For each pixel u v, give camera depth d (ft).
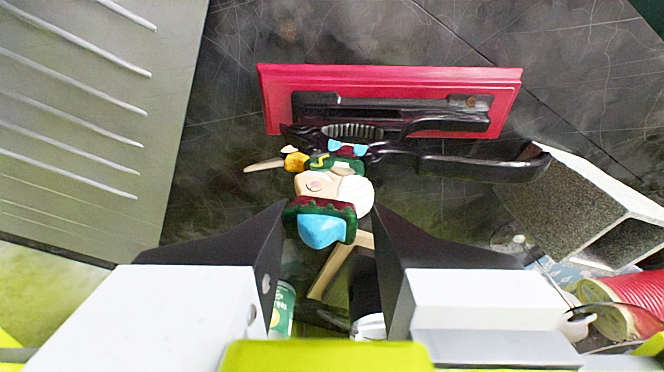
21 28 0.685
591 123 0.833
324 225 0.321
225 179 0.990
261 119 0.840
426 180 0.980
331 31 0.687
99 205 1.069
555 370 0.199
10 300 1.102
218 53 0.723
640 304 1.111
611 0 0.638
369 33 0.689
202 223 1.139
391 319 0.275
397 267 0.253
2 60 0.733
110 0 0.645
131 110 0.805
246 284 0.215
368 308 1.079
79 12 0.661
